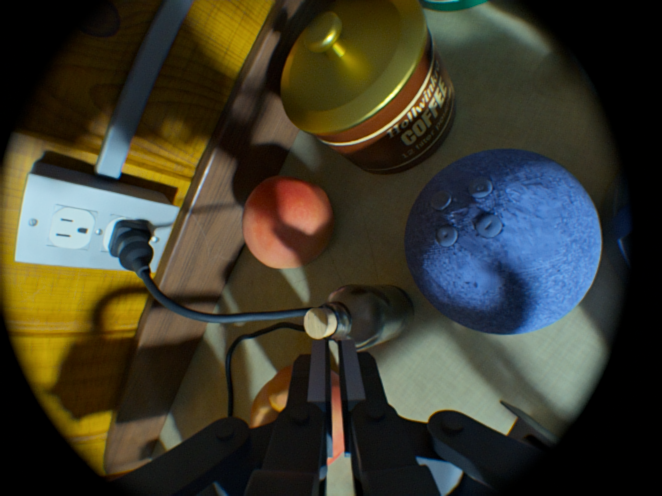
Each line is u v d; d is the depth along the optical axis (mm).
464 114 202
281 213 204
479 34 200
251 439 67
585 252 98
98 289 261
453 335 188
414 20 138
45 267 216
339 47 158
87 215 190
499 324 118
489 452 52
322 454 67
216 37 222
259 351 300
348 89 157
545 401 147
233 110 247
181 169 263
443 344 191
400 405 202
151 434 399
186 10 187
